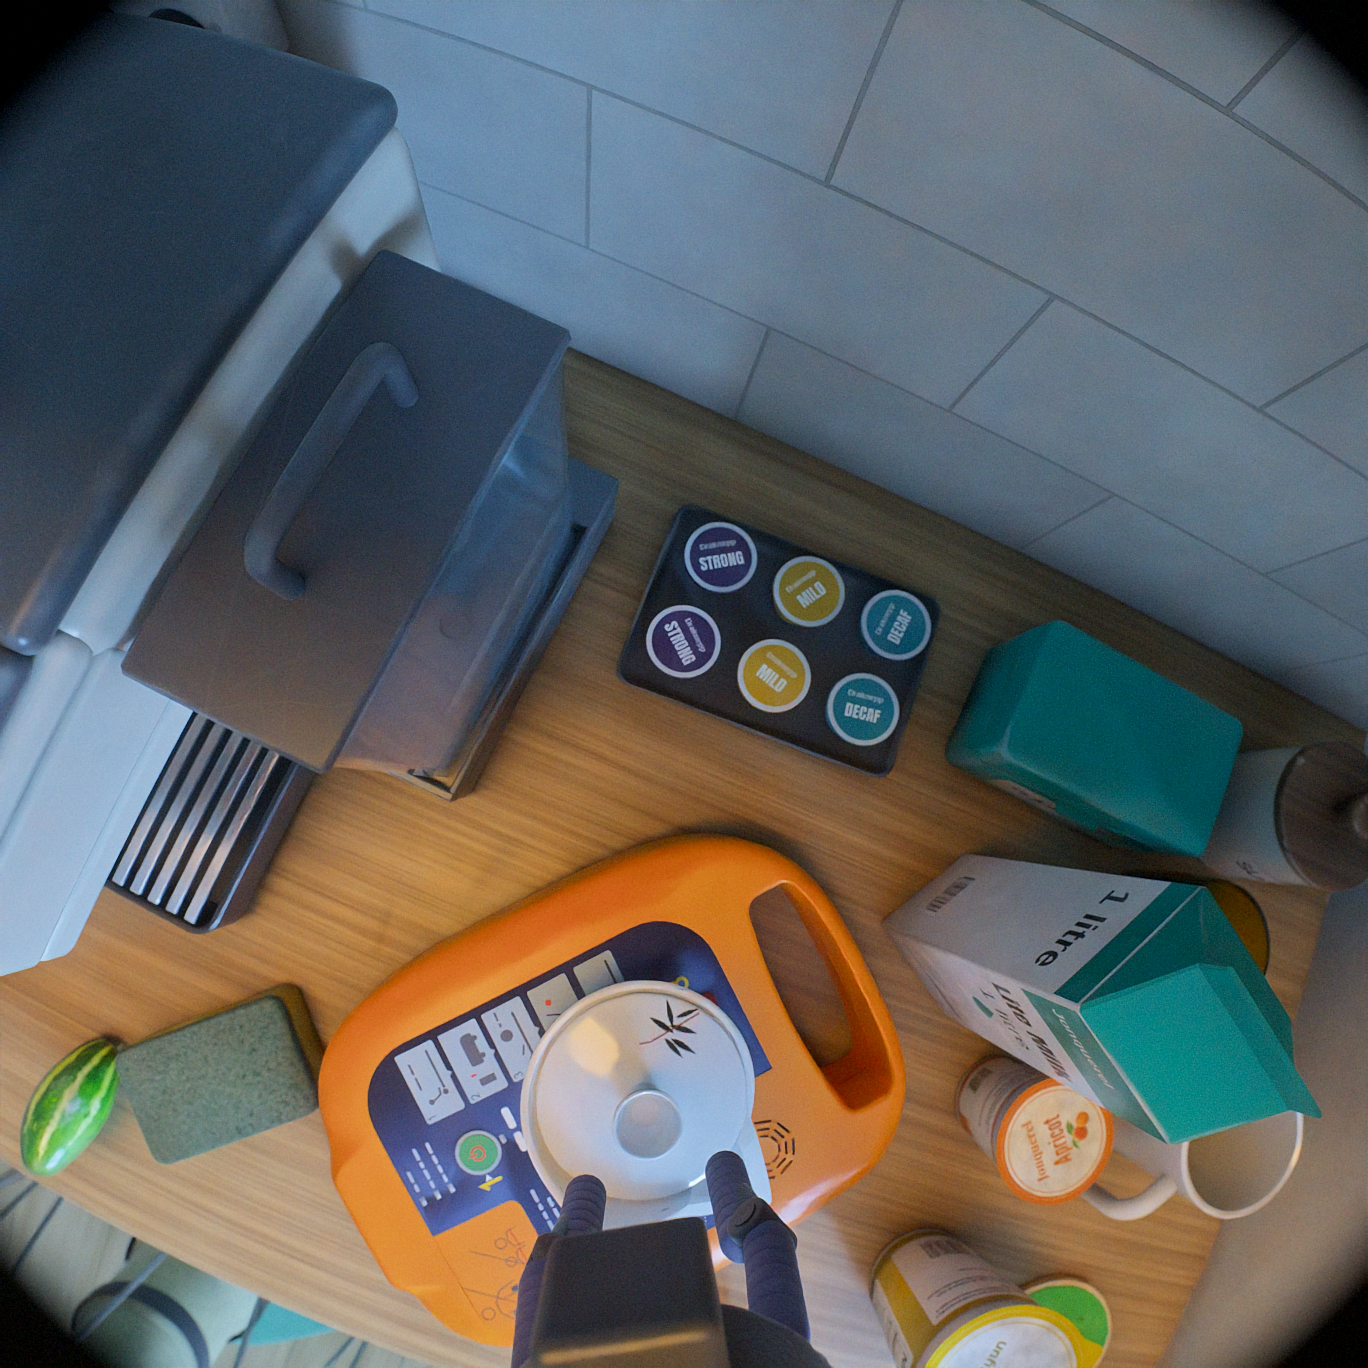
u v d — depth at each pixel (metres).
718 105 0.271
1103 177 0.237
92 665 0.197
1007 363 0.342
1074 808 0.422
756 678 0.432
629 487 0.471
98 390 0.177
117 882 0.362
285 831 0.419
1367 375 0.257
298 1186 0.392
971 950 0.349
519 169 0.343
